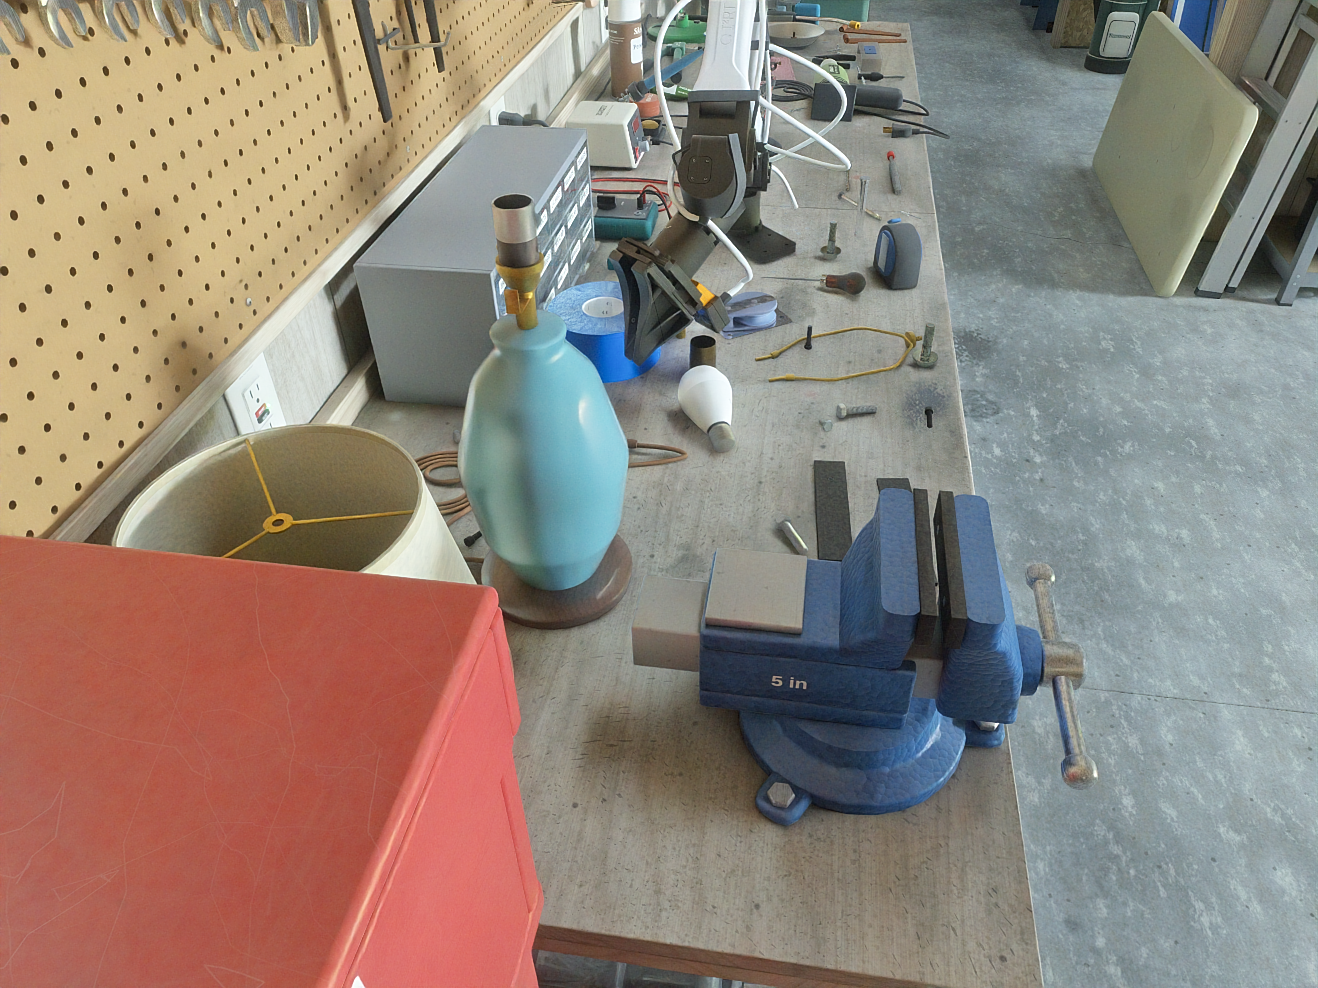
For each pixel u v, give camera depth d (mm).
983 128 4427
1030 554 2199
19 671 231
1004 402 2681
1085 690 1893
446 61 1243
